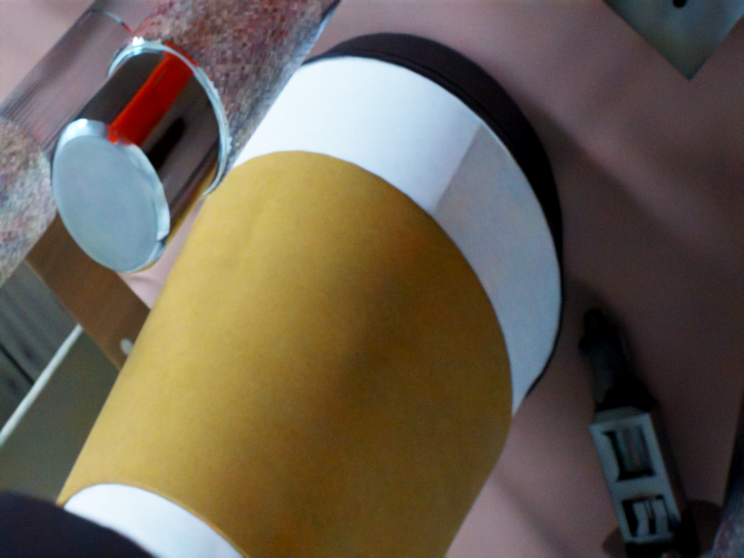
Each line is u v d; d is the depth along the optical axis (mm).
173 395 179
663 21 192
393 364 184
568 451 250
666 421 236
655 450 227
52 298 1284
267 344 181
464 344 192
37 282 1286
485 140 207
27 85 228
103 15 242
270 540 167
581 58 213
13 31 280
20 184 214
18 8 276
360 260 189
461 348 192
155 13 162
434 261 193
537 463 255
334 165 200
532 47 217
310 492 171
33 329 1320
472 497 200
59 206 153
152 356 189
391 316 186
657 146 214
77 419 422
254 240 194
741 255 214
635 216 221
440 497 187
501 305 201
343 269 188
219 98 154
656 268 223
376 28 231
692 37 191
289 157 205
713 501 238
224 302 188
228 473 170
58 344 1310
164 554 165
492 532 269
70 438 417
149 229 147
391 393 182
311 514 170
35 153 218
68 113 225
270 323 183
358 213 194
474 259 199
